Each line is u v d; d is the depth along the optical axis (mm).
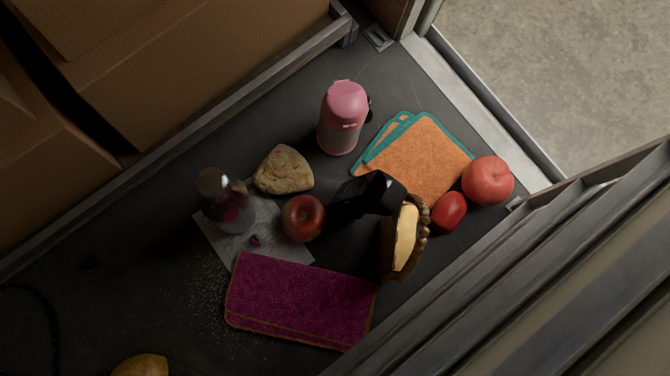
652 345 298
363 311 904
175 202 931
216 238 922
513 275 520
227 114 880
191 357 886
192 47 704
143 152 868
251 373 887
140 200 929
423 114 980
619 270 353
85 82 615
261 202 938
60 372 872
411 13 912
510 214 882
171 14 636
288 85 981
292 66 897
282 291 903
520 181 970
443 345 505
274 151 921
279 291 903
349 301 907
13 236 801
